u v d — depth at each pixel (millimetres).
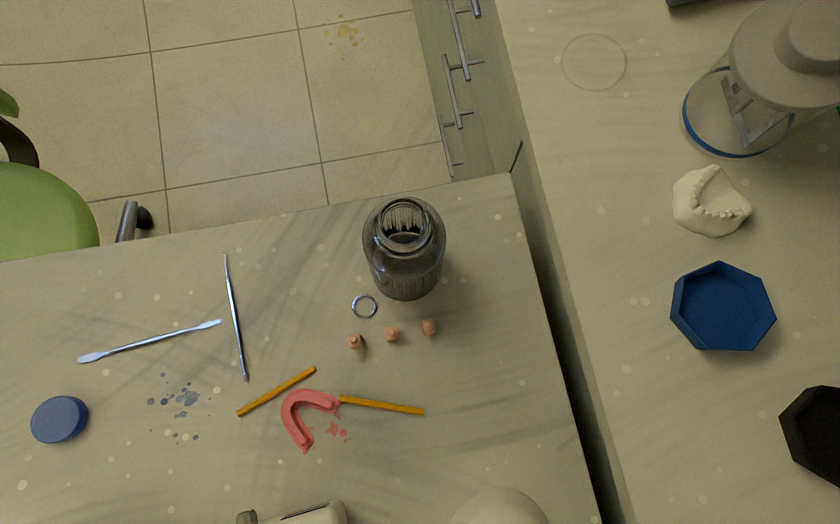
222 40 1682
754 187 588
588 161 598
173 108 1628
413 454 622
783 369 543
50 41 1680
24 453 629
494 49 792
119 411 638
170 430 632
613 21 639
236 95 1637
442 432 627
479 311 661
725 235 576
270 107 1626
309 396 625
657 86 619
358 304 665
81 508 614
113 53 1672
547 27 639
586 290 564
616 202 586
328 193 1559
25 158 1097
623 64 626
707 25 635
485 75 877
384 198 698
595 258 572
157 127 1614
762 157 596
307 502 611
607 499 674
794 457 519
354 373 645
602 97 616
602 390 539
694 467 522
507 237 683
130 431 632
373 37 1680
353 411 634
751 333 541
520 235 684
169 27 1693
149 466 623
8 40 1678
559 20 641
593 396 558
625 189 590
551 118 611
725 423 531
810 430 526
